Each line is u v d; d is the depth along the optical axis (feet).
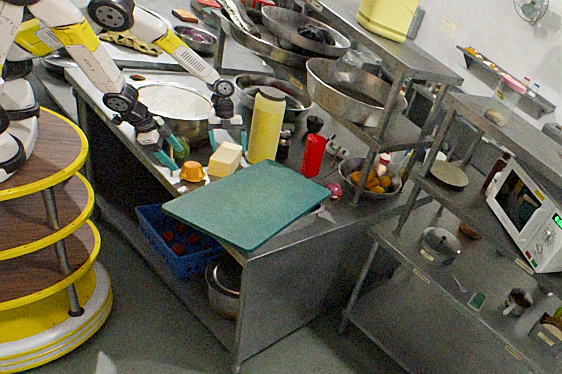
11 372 3.424
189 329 5.081
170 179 3.802
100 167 5.121
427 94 11.909
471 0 12.551
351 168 5.815
